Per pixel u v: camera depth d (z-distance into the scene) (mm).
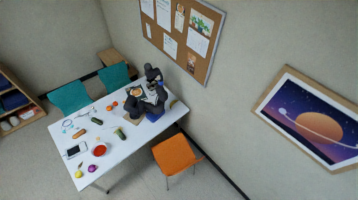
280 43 855
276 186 1489
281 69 900
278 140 1197
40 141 2357
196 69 1479
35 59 2338
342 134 835
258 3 837
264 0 810
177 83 1903
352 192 972
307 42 765
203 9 1093
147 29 1767
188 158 1897
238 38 1022
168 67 1871
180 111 1939
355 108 739
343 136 836
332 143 895
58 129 1710
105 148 1596
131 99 1589
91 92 2929
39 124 2508
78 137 1673
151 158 2317
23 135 2392
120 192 2047
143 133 1745
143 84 2150
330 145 909
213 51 1209
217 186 2159
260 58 980
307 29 740
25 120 2513
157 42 1750
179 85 1891
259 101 1123
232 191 2136
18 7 1900
